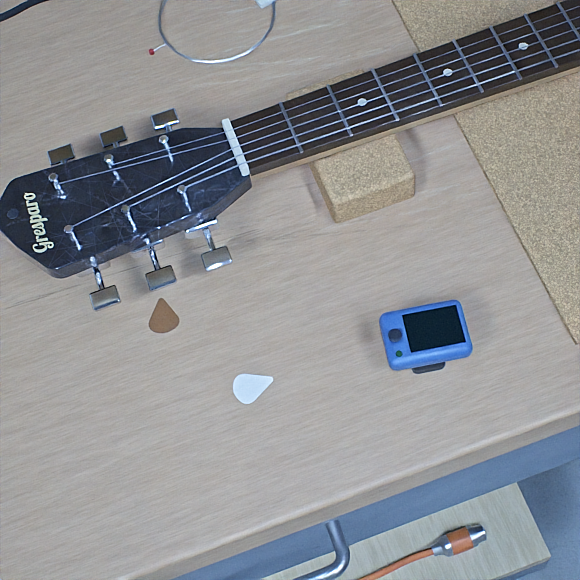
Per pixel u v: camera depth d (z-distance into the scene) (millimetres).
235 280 729
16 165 790
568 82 773
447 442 664
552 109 763
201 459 674
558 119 759
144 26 839
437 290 712
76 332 723
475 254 721
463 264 719
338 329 706
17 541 661
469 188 745
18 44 842
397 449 665
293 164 713
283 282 725
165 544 651
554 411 666
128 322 722
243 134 708
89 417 694
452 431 667
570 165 741
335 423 676
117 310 727
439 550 1330
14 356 719
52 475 678
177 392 696
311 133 708
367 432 672
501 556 1339
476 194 742
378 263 725
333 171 726
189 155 717
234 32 828
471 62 722
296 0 836
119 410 694
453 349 653
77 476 676
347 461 664
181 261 740
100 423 691
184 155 718
